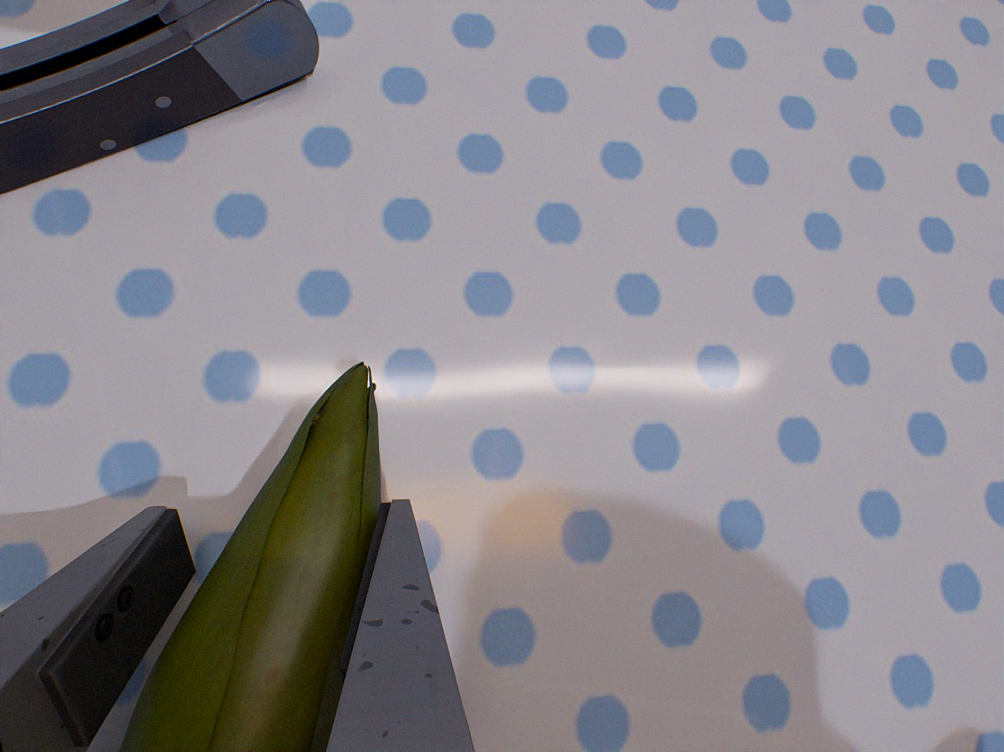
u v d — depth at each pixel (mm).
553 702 113
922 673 126
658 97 153
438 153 138
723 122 154
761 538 128
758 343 140
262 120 133
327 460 96
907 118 166
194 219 124
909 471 138
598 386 130
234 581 86
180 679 80
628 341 134
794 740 118
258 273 124
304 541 89
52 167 119
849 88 165
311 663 82
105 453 110
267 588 85
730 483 130
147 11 111
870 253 152
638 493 126
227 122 131
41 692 68
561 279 135
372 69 141
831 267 149
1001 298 156
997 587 134
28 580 103
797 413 137
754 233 147
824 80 164
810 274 147
